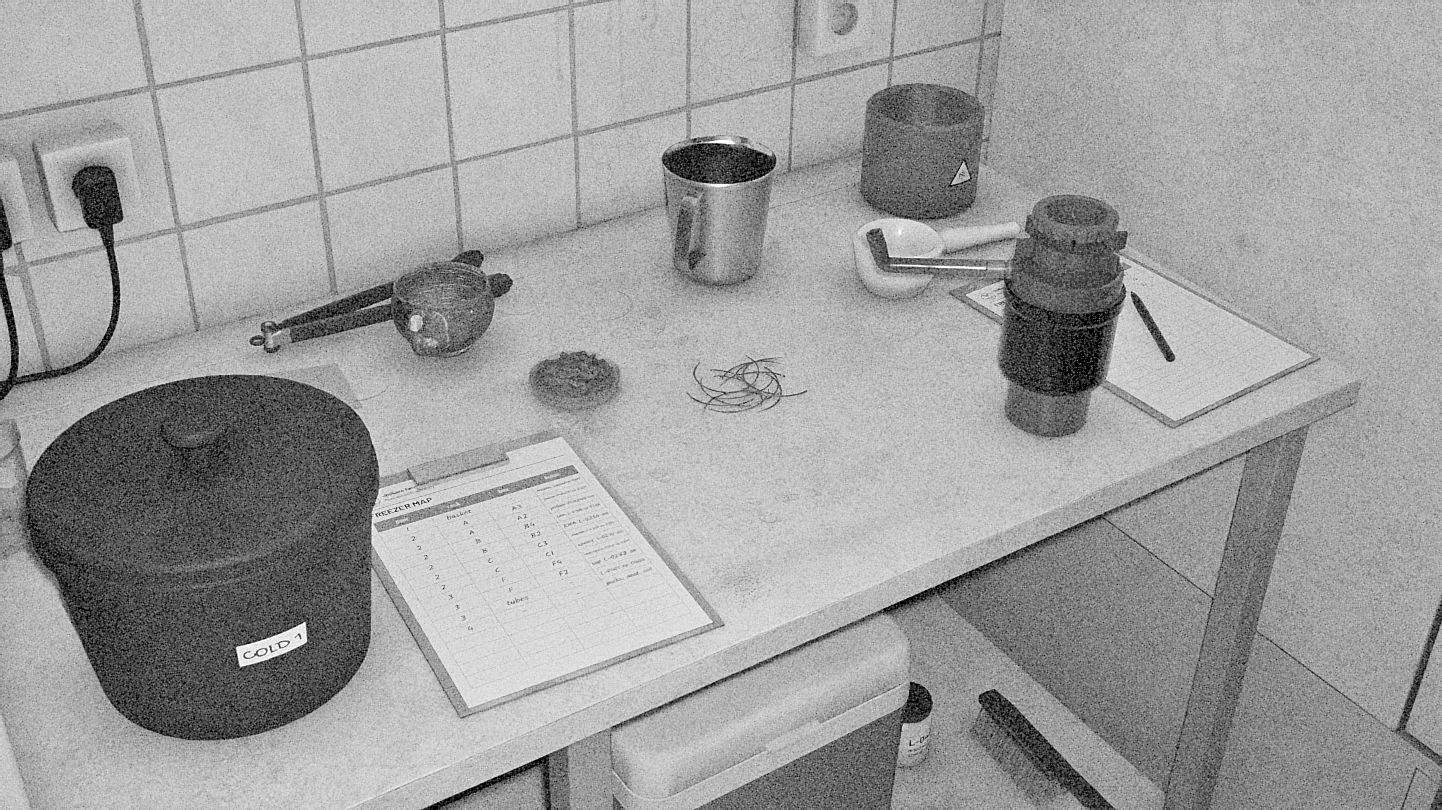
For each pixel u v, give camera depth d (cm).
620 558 138.7
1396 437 170.7
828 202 196.8
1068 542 222.6
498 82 175.3
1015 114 206.6
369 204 173.7
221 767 118.4
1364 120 162.7
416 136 172.9
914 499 147.1
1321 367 167.4
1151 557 209.0
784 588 136.4
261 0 156.6
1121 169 193.5
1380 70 159.5
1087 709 229.9
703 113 192.6
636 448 153.0
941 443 154.6
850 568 138.8
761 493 147.4
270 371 162.9
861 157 207.7
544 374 160.3
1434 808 182.3
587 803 134.6
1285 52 168.5
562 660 128.0
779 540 141.8
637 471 149.9
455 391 160.5
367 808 116.2
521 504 144.7
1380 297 167.3
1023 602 235.5
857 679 178.3
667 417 157.4
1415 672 177.8
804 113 201.2
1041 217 145.7
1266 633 195.3
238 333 168.8
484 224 183.0
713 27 187.4
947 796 208.0
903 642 182.1
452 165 177.2
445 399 159.3
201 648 113.8
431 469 147.5
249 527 112.2
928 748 215.0
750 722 171.4
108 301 162.6
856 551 140.7
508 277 175.2
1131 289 179.5
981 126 190.6
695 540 141.5
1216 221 183.2
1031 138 205.3
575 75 180.3
